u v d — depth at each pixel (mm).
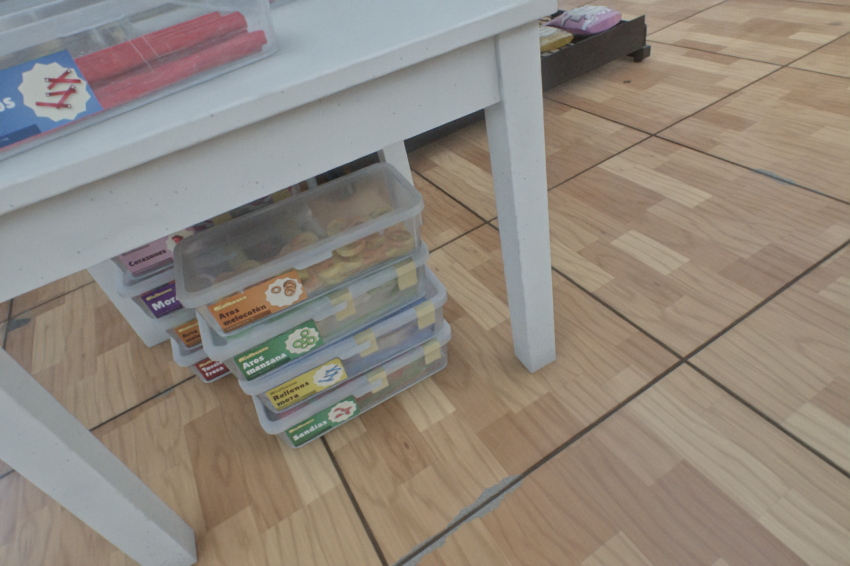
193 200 395
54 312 1052
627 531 535
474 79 450
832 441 565
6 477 748
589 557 524
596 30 1357
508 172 519
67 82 355
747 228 849
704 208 909
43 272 373
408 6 475
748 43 1408
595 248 883
